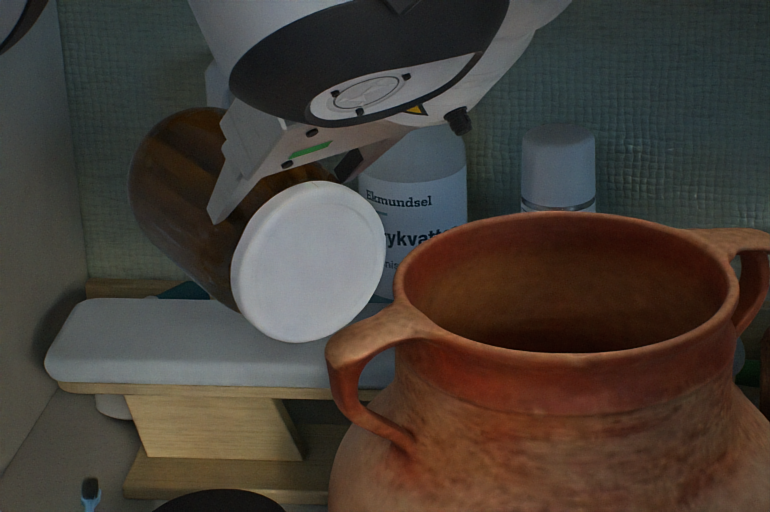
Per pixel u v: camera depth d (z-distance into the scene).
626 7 1.451
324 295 0.999
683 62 1.463
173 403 1.390
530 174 1.405
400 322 1.030
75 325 1.384
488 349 1.003
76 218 1.583
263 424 1.389
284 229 0.969
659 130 1.490
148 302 1.414
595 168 1.512
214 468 1.396
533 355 0.995
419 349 1.054
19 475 1.420
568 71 1.480
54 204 1.526
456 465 1.041
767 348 1.226
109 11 1.516
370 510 1.071
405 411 1.076
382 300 1.434
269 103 0.714
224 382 1.325
